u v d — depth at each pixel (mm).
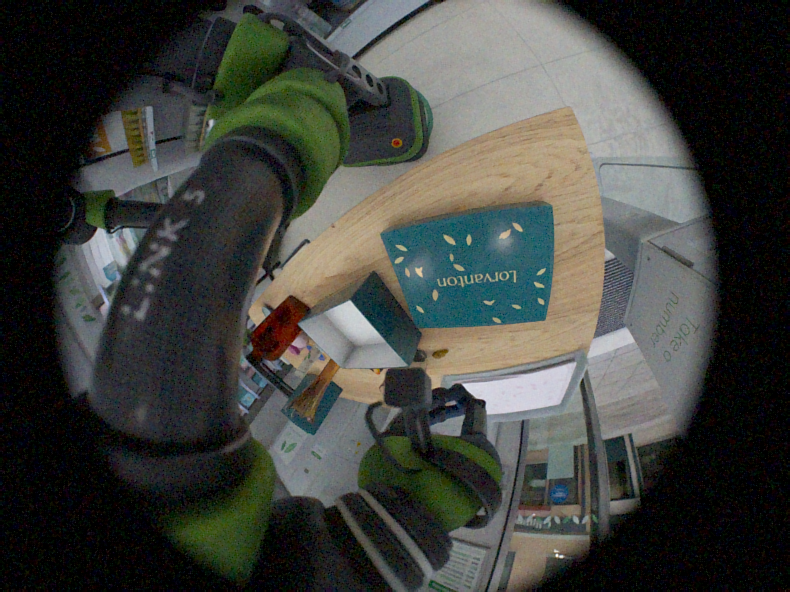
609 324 708
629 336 594
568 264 156
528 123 93
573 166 92
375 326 259
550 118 75
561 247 152
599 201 92
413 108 505
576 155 83
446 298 239
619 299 585
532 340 244
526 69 249
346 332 434
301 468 933
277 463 1024
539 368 261
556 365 233
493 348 291
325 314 425
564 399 285
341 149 91
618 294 581
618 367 758
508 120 502
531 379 271
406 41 347
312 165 63
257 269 53
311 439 1238
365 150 705
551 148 96
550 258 147
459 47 301
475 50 285
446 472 52
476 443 70
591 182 88
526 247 156
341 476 995
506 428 998
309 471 892
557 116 69
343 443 1182
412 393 65
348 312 383
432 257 214
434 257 213
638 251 80
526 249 157
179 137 349
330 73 55
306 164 62
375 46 401
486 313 225
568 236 139
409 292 258
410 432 73
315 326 395
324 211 1306
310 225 1439
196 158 497
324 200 1247
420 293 252
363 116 589
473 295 219
